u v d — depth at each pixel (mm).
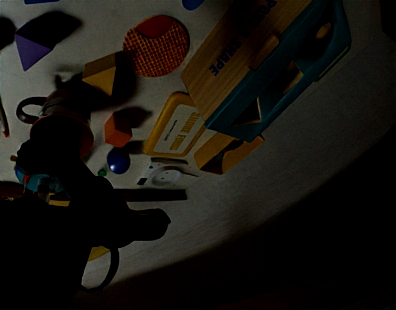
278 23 154
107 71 192
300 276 302
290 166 443
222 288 475
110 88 210
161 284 580
